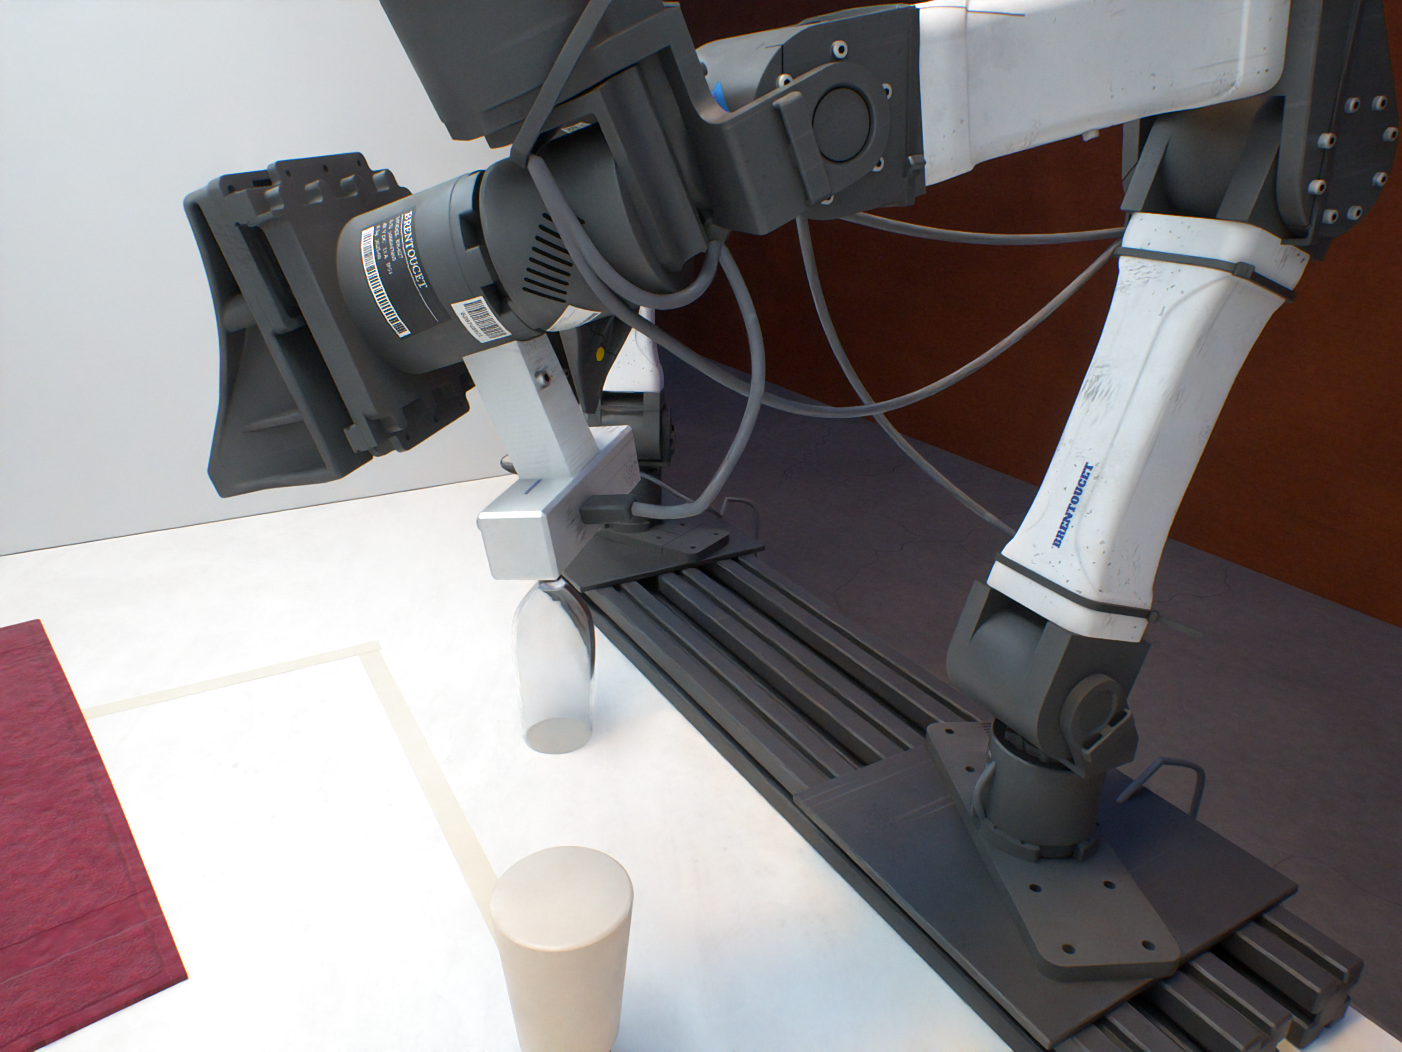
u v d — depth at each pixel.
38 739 0.683
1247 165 0.401
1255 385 2.763
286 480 0.344
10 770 0.650
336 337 0.306
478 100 0.261
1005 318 3.521
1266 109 0.399
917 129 0.311
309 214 0.302
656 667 0.767
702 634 0.819
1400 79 2.324
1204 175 0.422
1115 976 0.452
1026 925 0.470
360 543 1.026
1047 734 0.461
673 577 0.868
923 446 3.963
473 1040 0.468
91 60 0.883
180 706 0.732
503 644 0.829
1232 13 0.360
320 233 0.305
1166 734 2.064
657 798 0.641
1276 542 2.792
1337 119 0.381
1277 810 1.835
